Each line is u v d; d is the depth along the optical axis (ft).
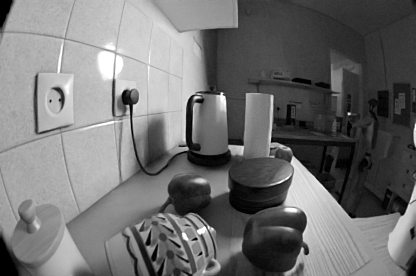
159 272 0.228
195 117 1.528
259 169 0.934
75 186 0.502
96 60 0.632
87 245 0.347
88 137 0.641
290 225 0.394
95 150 0.705
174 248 0.288
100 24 0.573
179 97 2.209
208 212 0.802
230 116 6.348
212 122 1.463
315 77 5.236
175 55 1.902
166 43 1.587
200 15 1.522
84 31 0.459
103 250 0.377
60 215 0.186
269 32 5.354
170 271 0.243
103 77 0.729
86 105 0.609
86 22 0.448
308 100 5.506
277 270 0.345
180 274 0.252
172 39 1.732
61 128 0.418
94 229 0.461
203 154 1.492
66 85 0.410
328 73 5.014
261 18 5.292
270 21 5.232
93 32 0.536
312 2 4.030
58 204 0.340
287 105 5.234
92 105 0.662
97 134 0.724
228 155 1.590
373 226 0.553
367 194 3.625
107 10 0.587
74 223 0.411
